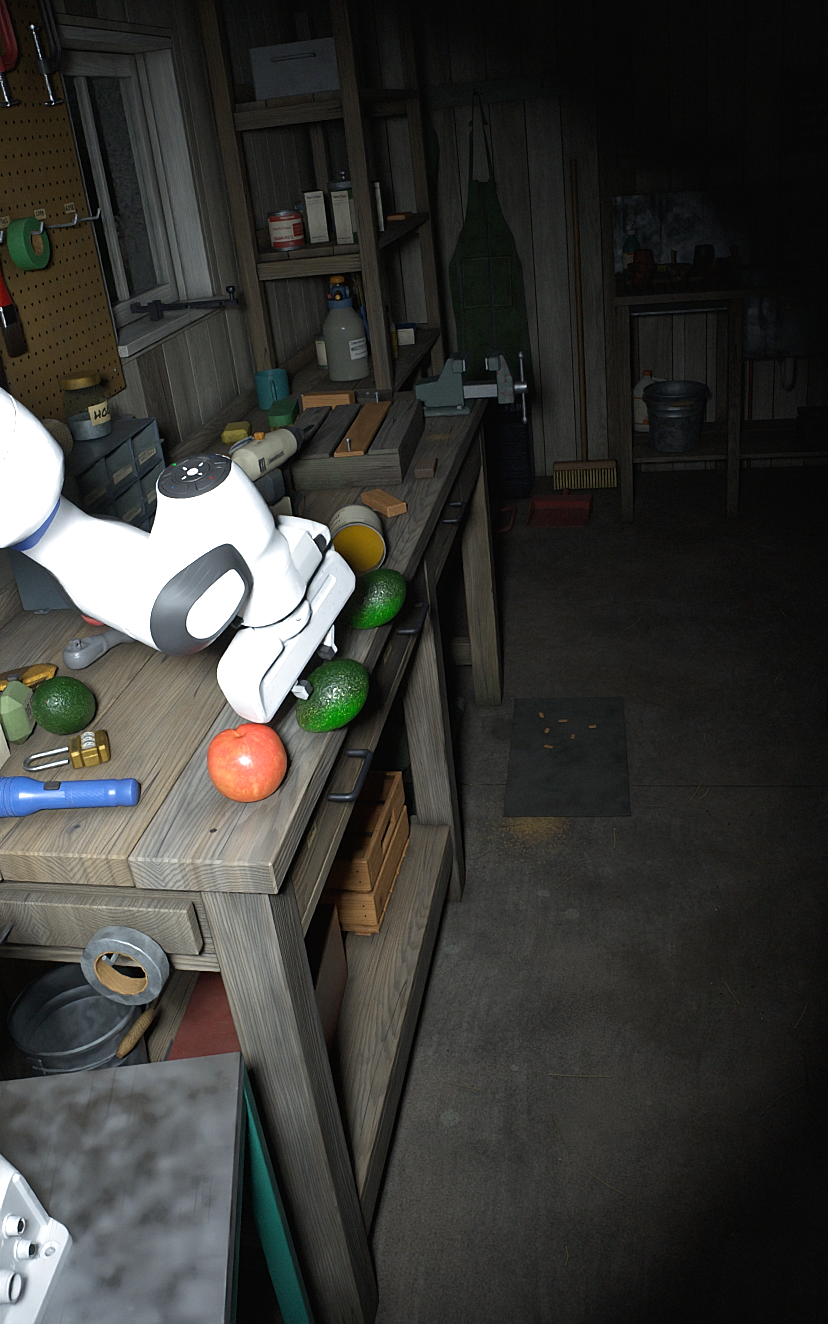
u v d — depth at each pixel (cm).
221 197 262.0
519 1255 154.6
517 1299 148.5
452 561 390.8
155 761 122.1
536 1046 190.2
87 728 130.8
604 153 410.2
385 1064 164.0
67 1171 91.3
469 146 411.5
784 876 223.1
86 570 96.7
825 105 387.0
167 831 109.4
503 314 434.8
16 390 168.3
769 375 438.6
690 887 223.6
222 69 247.3
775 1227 153.6
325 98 250.4
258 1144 104.3
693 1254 151.5
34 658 150.9
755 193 403.7
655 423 406.6
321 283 349.1
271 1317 149.9
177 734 127.1
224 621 96.4
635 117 402.1
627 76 395.8
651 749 272.1
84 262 189.7
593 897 224.4
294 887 116.1
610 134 406.5
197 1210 86.7
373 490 195.5
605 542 399.4
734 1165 163.8
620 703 293.3
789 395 440.9
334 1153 128.9
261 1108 122.8
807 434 390.0
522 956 211.1
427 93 409.3
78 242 187.5
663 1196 160.5
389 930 191.6
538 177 418.7
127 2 210.7
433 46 402.7
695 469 463.0
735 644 317.1
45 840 110.1
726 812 245.1
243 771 108.4
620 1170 165.5
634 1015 194.0
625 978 202.6
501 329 438.0
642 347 442.7
